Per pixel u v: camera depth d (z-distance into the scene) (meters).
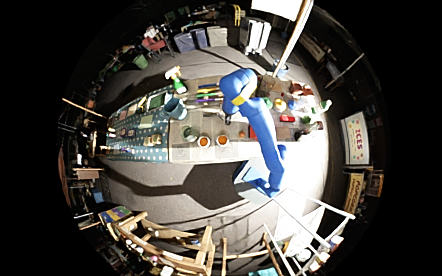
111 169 1.313
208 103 0.591
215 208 1.164
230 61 1.464
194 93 0.607
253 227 1.090
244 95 0.207
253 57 1.471
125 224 0.573
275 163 0.296
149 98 0.614
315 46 0.820
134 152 0.577
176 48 1.672
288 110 0.549
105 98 1.774
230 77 0.193
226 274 0.842
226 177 1.215
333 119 1.231
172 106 0.531
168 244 1.054
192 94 0.607
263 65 1.429
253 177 0.905
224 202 1.172
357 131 0.595
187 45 1.408
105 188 1.253
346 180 0.997
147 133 0.589
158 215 1.161
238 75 0.193
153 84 1.496
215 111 0.581
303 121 0.510
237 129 0.562
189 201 1.189
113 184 1.261
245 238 1.062
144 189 1.230
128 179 1.263
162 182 1.237
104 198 1.206
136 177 1.262
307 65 1.448
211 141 0.559
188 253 1.019
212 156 0.549
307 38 0.857
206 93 0.578
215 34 1.207
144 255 0.325
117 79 1.842
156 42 0.964
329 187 1.060
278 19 1.149
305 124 0.547
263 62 1.444
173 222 1.141
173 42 1.649
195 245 0.887
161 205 1.187
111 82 1.933
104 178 1.293
